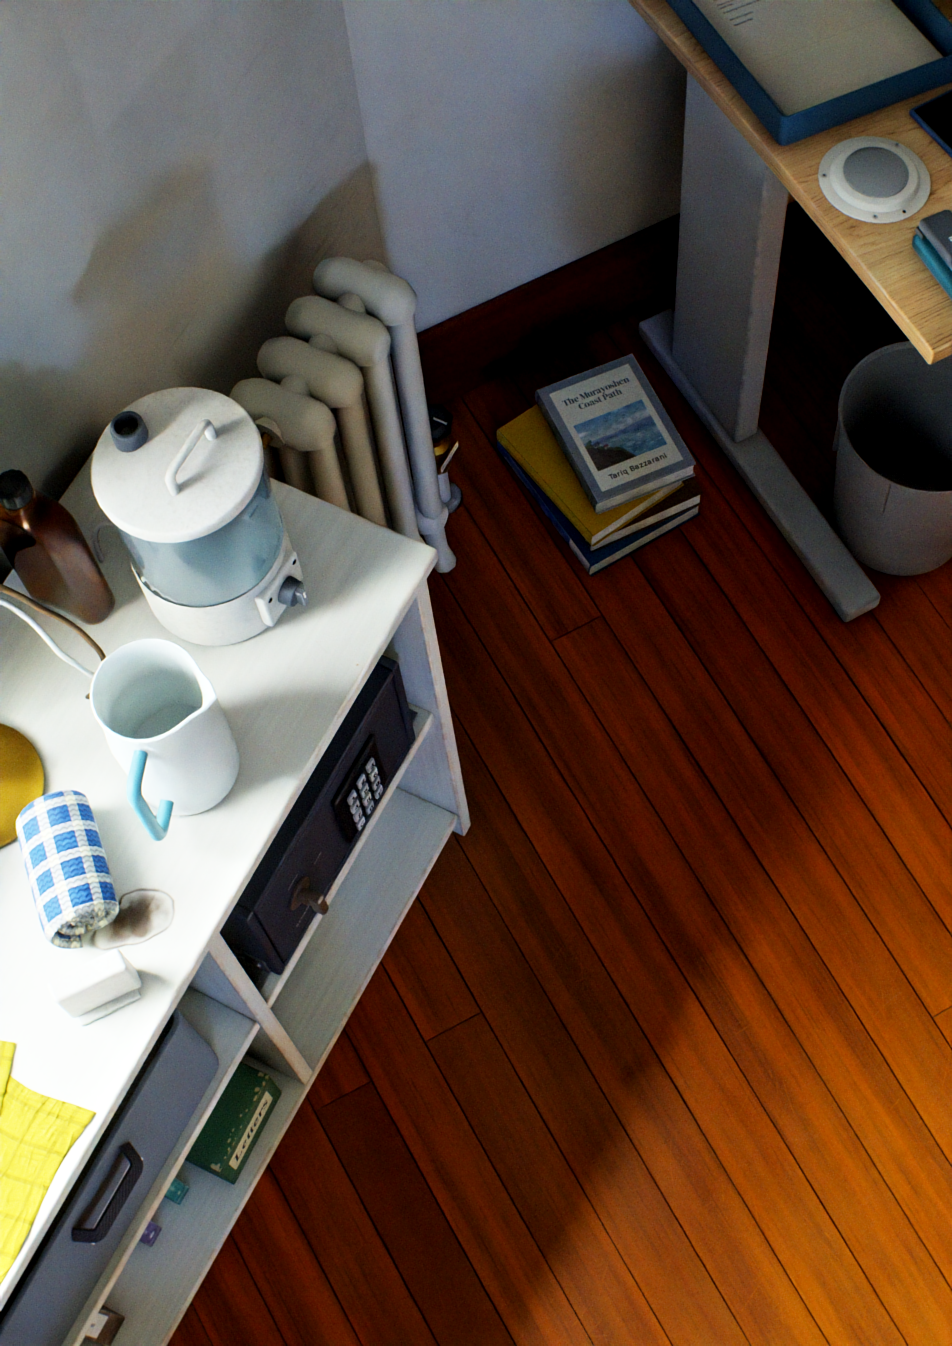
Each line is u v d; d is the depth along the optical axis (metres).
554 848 2.378
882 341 2.701
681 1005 2.278
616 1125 2.215
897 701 2.445
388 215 2.287
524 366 2.708
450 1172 2.199
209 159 1.817
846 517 2.476
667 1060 2.248
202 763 1.532
